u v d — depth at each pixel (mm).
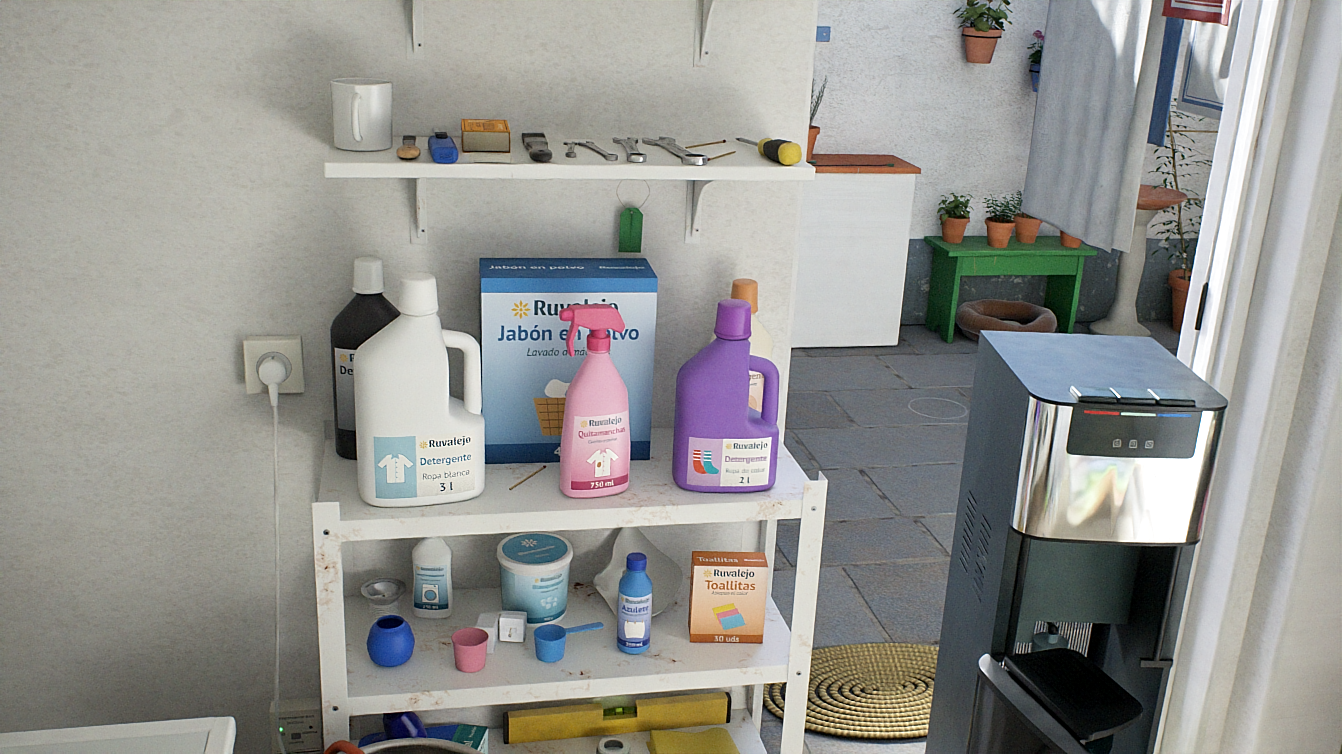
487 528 1797
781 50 1964
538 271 1904
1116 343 2230
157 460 1977
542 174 1726
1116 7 4702
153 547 2022
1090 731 1890
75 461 1952
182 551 2034
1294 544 2393
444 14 1846
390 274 1957
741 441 1863
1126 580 2243
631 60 1922
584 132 1945
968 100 5661
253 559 2063
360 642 1982
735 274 2072
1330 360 2288
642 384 1954
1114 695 1985
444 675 1907
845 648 3205
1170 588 2082
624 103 1942
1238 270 2407
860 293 5518
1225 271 2426
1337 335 2270
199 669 2108
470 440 1796
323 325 1962
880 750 2825
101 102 1792
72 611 2030
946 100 5640
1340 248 2257
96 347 1901
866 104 5571
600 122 1944
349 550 2091
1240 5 4499
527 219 1972
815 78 5488
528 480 1905
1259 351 2402
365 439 1760
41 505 1964
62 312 1875
